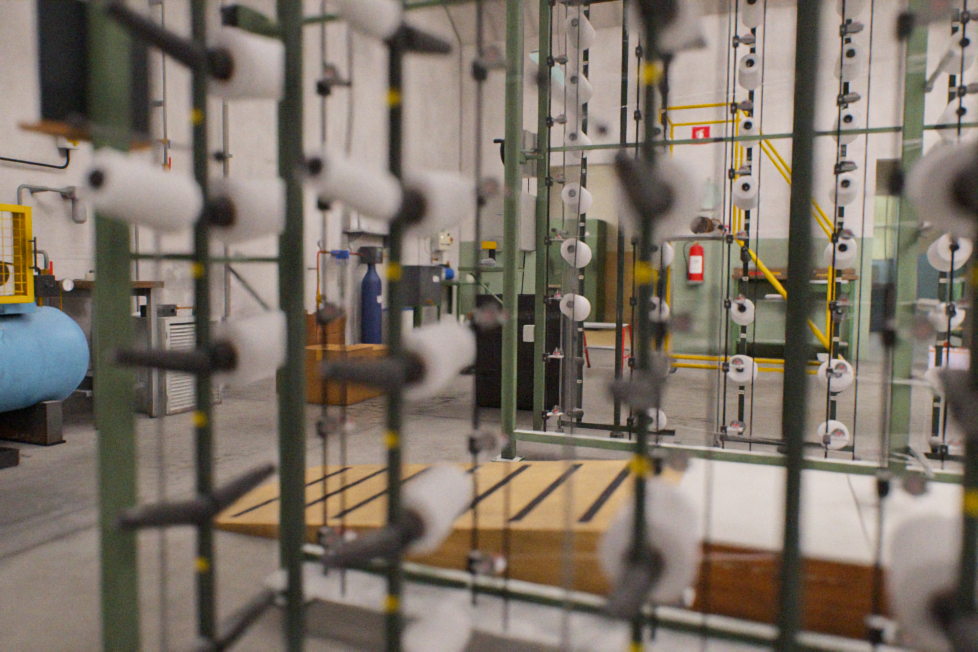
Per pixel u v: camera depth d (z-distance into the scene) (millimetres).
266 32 1657
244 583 1980
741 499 2119
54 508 2594
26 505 2624
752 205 3263
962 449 866
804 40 895
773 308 7925
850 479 2345
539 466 2727
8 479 2952
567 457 1050
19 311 3376
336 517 2291
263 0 5734
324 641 1670
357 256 7110
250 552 2202
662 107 3490
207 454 1306
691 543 1065
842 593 1688
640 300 991
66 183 4226
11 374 3304
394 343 1140
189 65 1239
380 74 7393
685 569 1057
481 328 1559
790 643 938
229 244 1356
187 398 4457
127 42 1360
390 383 1103
